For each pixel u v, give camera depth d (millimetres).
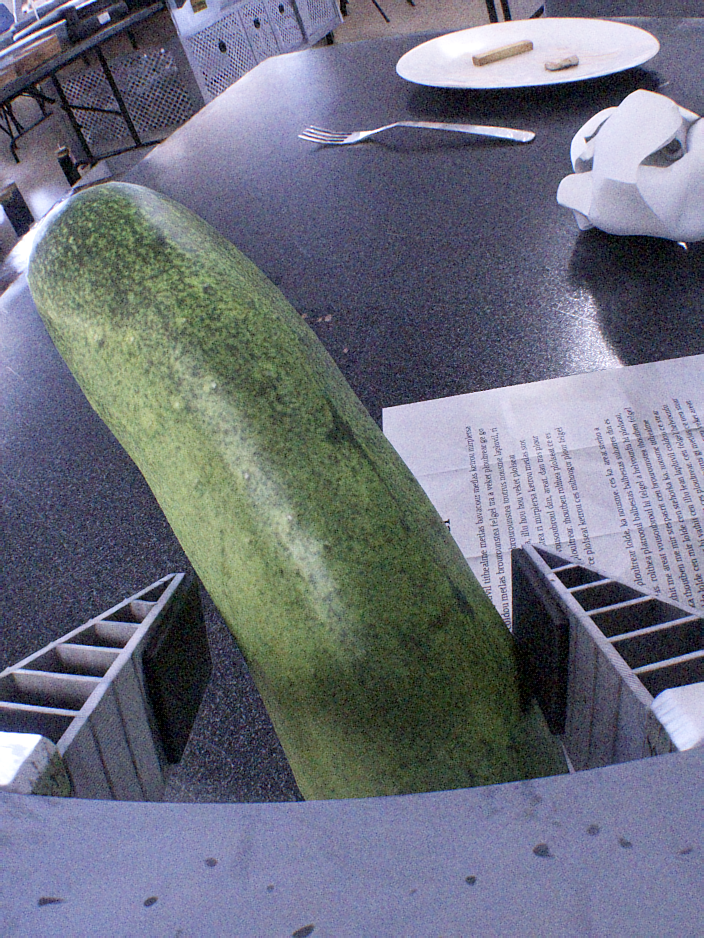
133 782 86
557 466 264
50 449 361
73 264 117
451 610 108
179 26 2466
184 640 115
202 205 535
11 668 89
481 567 242
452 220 414
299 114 643
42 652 95
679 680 75
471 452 280
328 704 104
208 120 719
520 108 524
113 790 79
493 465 273
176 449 114
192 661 118
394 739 100
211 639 251
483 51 651
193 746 222
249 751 216
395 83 646
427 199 441
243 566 112
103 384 120
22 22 2546
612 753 76
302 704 107
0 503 341
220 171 582
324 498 110
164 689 100
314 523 108
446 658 104
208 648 131
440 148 497
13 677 88
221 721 226
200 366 111
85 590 284
